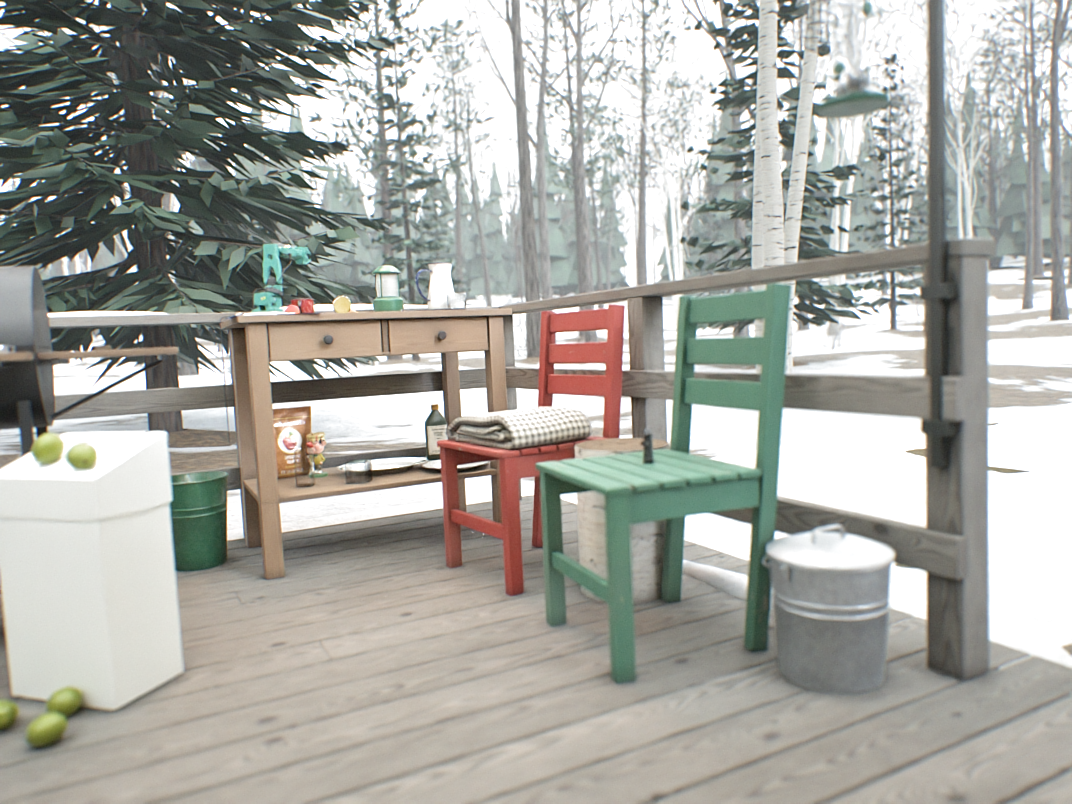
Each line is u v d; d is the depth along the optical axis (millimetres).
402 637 1996
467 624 2067
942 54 1532
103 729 1574
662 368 2572
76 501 1626
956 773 1281
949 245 1560
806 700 1556
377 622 2115
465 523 2500
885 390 1698
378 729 1520
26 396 2007
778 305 1770
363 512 3565
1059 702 1500
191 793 1335
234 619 2192
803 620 1588
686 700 1581
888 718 1470
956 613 1610
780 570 1623
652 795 1260
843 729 1438
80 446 1660
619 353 2478
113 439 1799
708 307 2036
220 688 1742
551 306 3066
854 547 1596
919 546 1652
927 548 1635
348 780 1346
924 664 1695
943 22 1529
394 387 3318
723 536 2850
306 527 3314
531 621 2067
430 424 3229
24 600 1706
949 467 1599
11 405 2007
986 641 1635
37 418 2078
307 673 1801
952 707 1501
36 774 1413
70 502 1632
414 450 3373
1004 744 1361
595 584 1766
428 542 2951
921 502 2664
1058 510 2631
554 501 2007
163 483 1780
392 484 2745
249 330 2500
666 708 1551
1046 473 3717
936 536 1614
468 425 2496
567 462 2002
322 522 3397
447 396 3340
